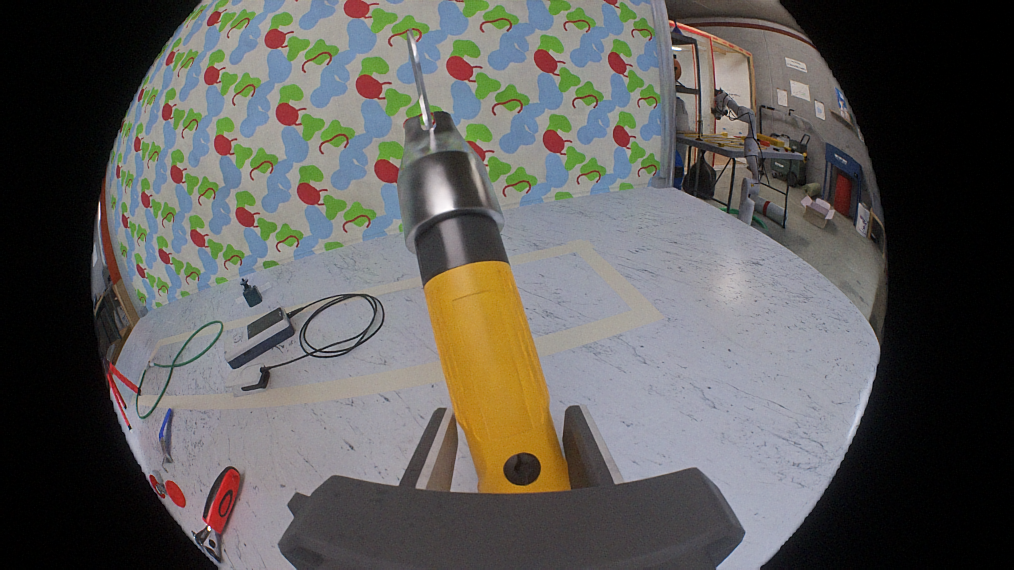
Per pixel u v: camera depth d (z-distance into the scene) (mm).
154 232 467
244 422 255
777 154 1466
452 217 125
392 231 654
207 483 171
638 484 54
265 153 498
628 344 303
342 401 285
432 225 128
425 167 129
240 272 605
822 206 2040
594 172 681
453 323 114
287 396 291
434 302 123
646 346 296
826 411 144
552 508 52
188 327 442
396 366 323
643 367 274
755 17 2142
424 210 124
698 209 577
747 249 417
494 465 98
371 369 322
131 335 440
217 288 580
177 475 158
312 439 243
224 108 415
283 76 430
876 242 1271
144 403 241
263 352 358
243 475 195
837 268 1314
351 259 578
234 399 284
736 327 285
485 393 105
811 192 2447
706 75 4021
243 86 408
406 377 308
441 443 94
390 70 486
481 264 120
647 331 314
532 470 96
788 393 190
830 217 1726
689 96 4705
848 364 164
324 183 566
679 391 240
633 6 475
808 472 107
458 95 540
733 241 446
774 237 1850
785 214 1897
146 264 491
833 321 229
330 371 324
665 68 544
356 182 583
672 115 611
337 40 426
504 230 588
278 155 509
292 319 425
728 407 209
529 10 467
